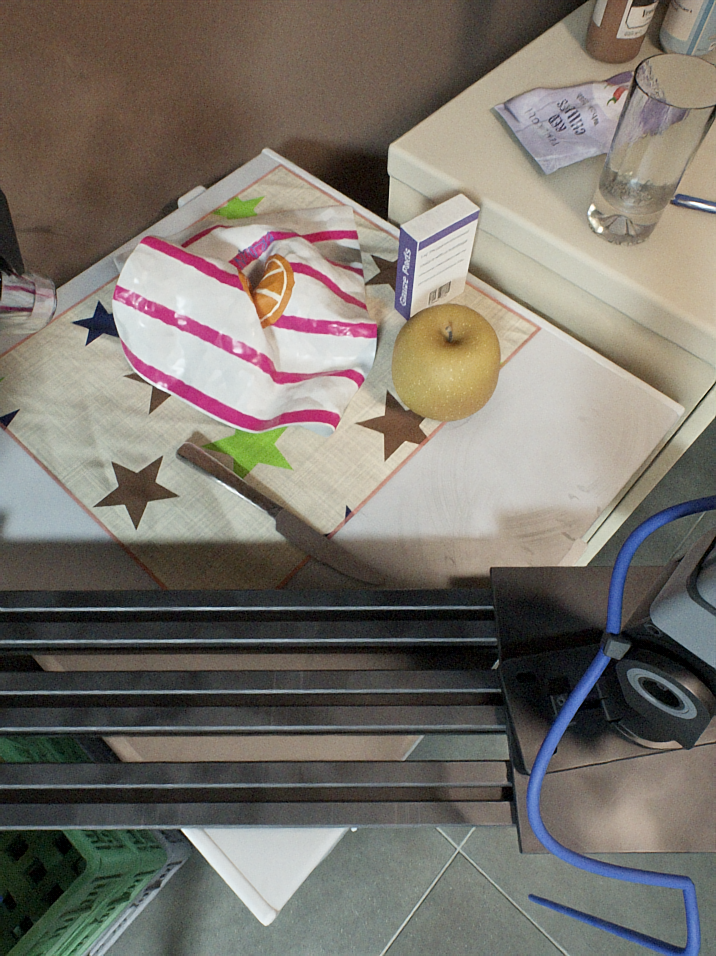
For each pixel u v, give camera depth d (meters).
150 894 1.147
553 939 1.137
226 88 0.787
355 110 0.986
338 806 0.427
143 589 0.539
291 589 0.498
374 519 0.568
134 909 1.119
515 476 0.588
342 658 0.512
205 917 1.152
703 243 0.614
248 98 0.821
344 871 1.184
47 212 0.709
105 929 0.990
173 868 1.166
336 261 0.704
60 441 0.603
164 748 0.482
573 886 1.173
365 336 0.622
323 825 0.422
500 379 0.638
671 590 0.309
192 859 1.193
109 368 0.642
